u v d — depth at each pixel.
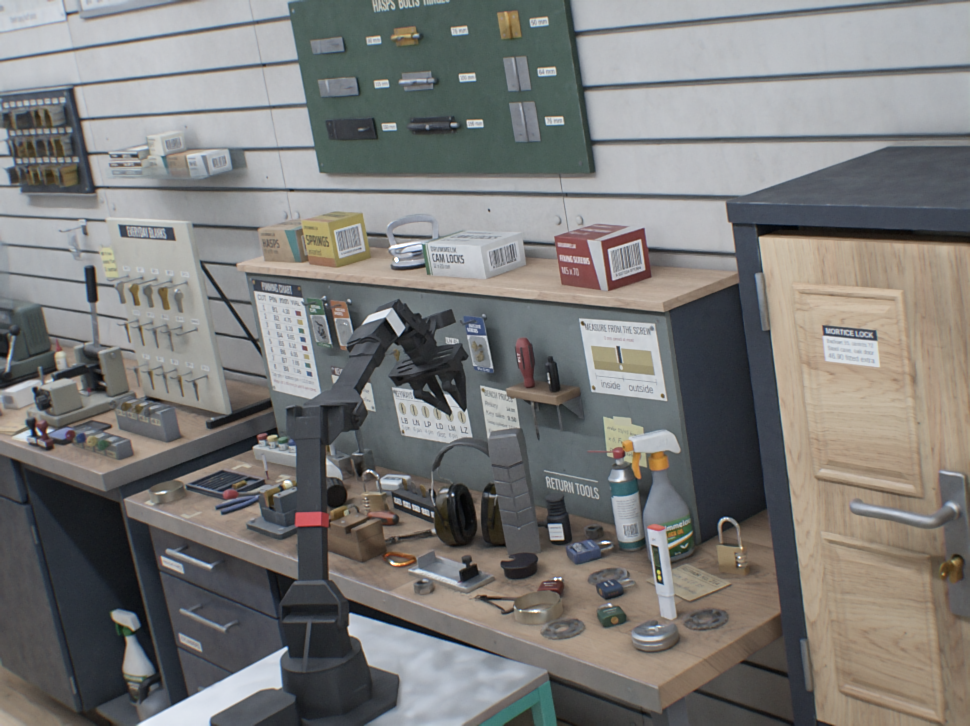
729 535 2.742
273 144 3.780
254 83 3.768
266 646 3.266
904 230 2.391
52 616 4.212
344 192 3.612
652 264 2.890
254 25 3.699
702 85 2.672
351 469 3.415
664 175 2.801
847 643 2.232
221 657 3.457
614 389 2.772
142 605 4.379
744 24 2.562
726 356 2.728
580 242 2.770
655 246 2.871
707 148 2.703
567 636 2.454
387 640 2.516
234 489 3.442
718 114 2.662
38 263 5.095
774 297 2.158
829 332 2.094
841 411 2.117
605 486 2.870
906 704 2.178
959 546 2.021
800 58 2.494
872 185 2.105
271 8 3.620
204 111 4.011
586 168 2.927
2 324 4.818
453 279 3.066
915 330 1.989
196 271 3.761
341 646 2.280
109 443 3.718
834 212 2.027
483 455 3.138
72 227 4.810
